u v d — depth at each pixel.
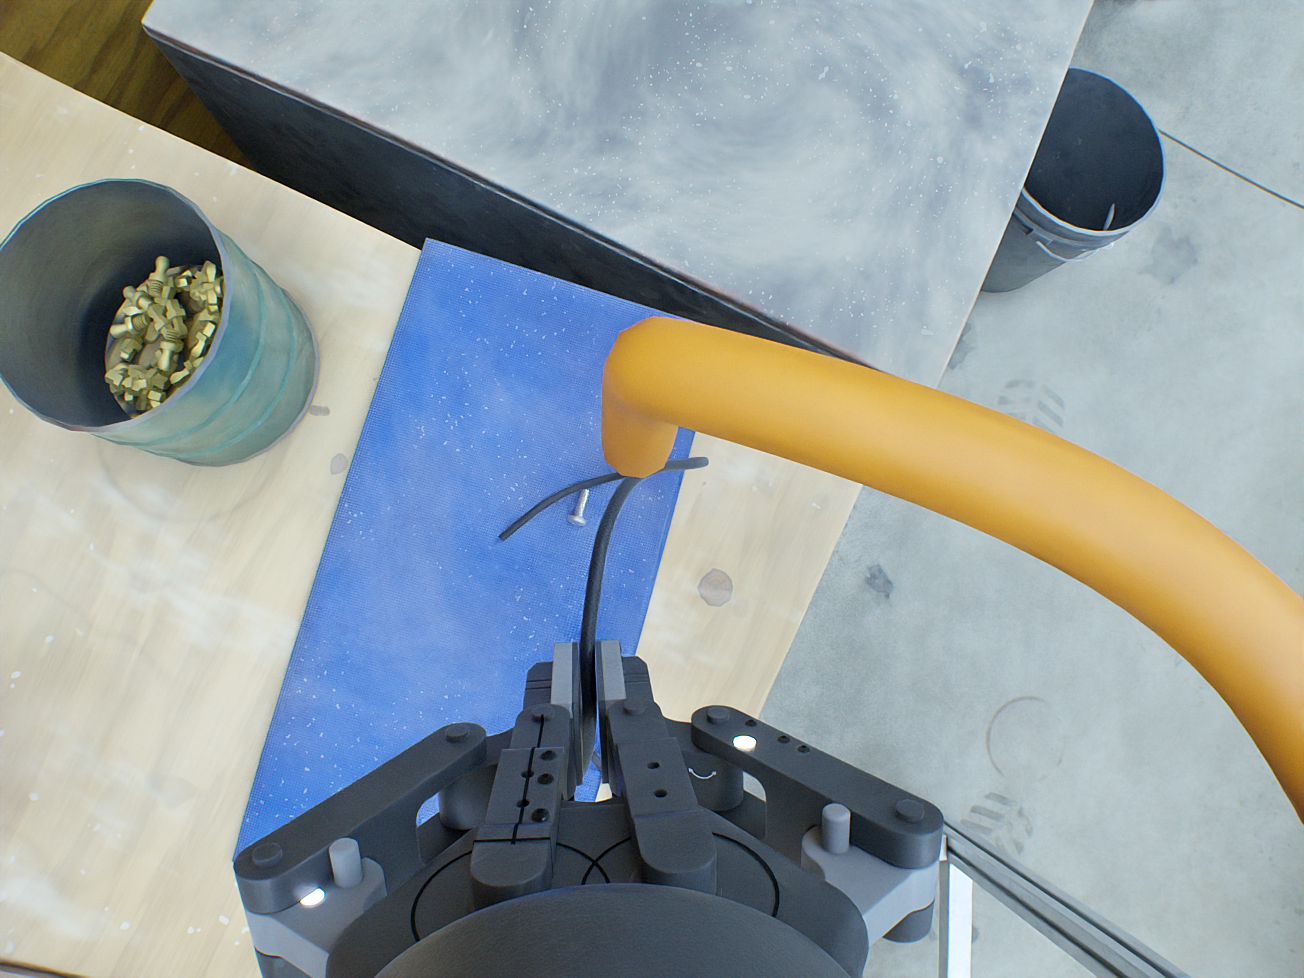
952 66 0.483
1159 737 1.317
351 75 0.458
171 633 0.395
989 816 1.286
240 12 0.458
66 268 0.336
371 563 0.401
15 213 0.410
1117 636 1.329
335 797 0.156
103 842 0.382
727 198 0.465
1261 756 1.326
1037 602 1.326
